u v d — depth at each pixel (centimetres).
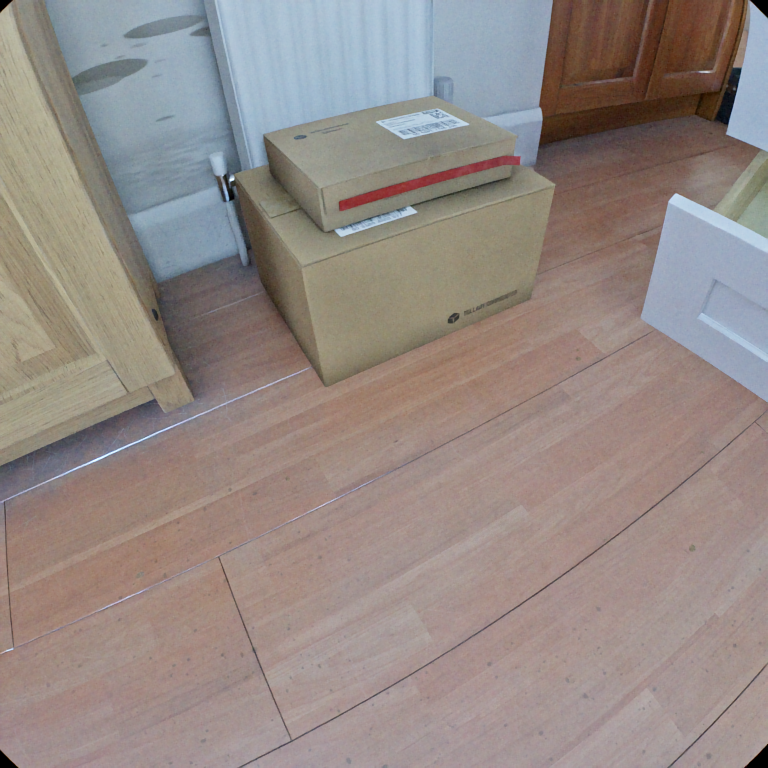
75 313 44.0
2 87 28.6
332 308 54.6
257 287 78.5
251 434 58.9
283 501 52.7
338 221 51.7
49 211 36.5
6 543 49.5
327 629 43.5
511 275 67.3
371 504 52.2
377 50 64.8
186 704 38.8
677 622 41.6
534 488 52.6
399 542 49.2
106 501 53.0
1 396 45.3
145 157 67.3
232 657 41.7
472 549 48.3
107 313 45.7
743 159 113.4
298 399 62.4
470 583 45.9
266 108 63.4
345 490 53.4
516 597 44.7
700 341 62.3
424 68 70.3
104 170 57.6
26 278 39.5
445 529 49.9
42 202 35.7
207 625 43.7
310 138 56.4
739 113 47.0
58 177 35.1
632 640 41.0
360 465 55.5
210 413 61.3
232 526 50.8
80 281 42.0
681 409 58.8
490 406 60.5
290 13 56.0
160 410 61.9
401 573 47.0
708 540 46.9
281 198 57.9
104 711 38.0
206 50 61.2
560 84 98.1
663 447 55.1
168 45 58.3
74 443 58.6
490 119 93.3
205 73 63.4
